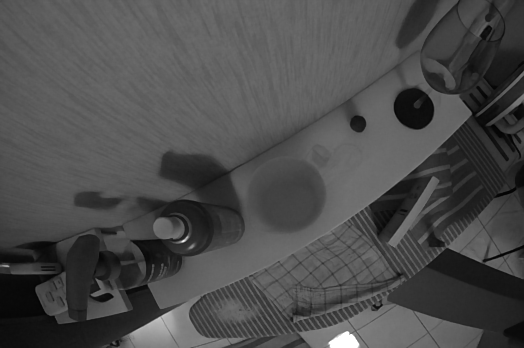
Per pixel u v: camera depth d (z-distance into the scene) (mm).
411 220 497
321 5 208
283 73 256
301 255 589
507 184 1179
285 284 552
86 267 173
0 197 165
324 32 240
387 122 407
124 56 146
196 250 213
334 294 519
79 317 140
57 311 225
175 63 173
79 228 304
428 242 546
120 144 205
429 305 604
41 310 250
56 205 225
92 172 214
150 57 157
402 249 553
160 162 265
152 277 246
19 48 103
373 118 414
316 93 339
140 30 140
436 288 611
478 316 370
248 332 486
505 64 1281
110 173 232
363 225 607
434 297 599
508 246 977
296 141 414
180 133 241
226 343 975
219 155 330
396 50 391
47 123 146
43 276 272
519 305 266
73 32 117
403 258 540
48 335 198
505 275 432
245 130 310
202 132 261
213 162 338
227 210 317
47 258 286
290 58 242
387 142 391
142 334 998
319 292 528
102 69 143
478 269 554
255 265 323
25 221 217
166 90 187
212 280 315
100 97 157
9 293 215
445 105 404
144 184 288
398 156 377
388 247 564
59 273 271
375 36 308
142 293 503
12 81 111
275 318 503
